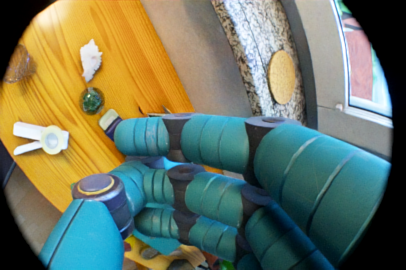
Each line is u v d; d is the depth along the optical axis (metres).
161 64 0.425
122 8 0.324
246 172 0.081
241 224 0.089
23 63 0.223
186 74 0.430
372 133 0.213
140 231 0.126
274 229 0.061
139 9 0.347
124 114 0.407
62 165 0.340
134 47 0.375
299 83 0.322
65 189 0.352
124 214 0.092
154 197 0.114
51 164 0.322
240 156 0.078
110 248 0.057
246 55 0.219
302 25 0.243
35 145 0.267
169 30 0.355
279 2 0.237
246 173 0.081
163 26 0.360
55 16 0.234
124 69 0.378
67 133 0.323
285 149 0.053
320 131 0.342
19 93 0.237
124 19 0.337
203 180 0.106
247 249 0.088
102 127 0.372
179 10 0.286
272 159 0.057
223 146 0.082
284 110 0.303
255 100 0.261
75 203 0.070
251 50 0.221
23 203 0.749
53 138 0.291
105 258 0.050
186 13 0.280
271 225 0.064
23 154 0.269
